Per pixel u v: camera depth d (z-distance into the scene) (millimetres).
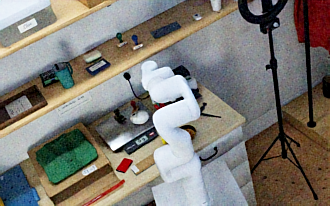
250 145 3282
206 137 2229
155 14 2417
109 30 2325
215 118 2316
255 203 2721
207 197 1944
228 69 2895
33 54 2181
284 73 3194
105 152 2333
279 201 2863
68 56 2280
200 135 2251
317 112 3184
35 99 2088
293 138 3229
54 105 2027
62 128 2476
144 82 1900
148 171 2156
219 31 2701
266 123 3342
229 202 1954
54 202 2157
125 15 2329
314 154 3074
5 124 1978
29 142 2413
